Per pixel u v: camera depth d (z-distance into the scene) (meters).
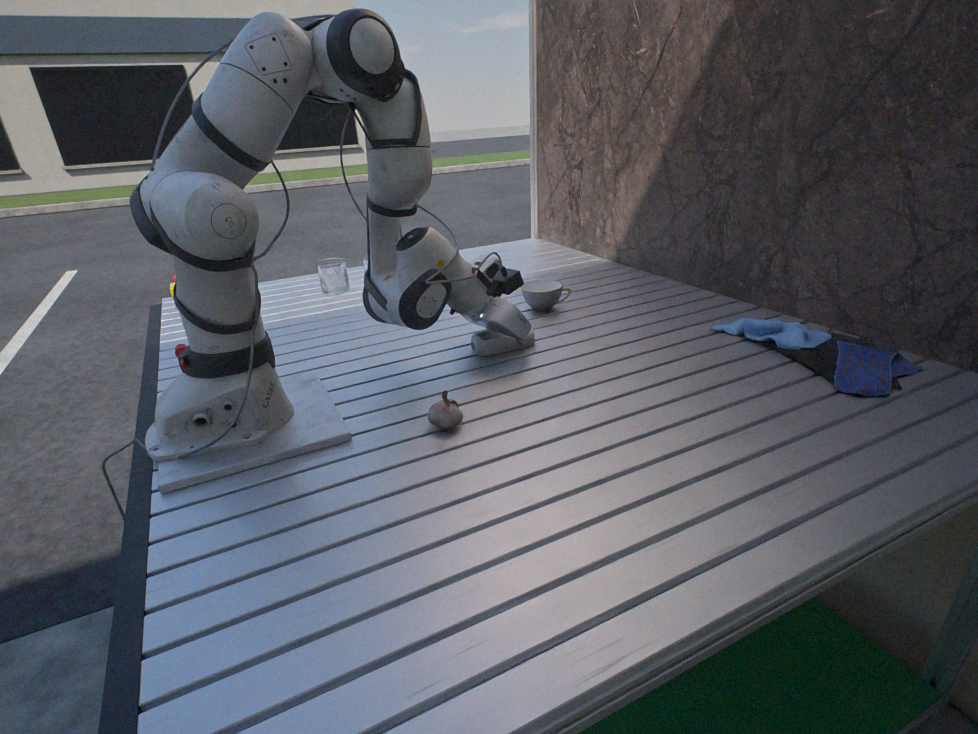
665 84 1.426
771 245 1.268
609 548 0.640
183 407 0.828
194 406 0.830
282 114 0.783
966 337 0.978
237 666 0.530
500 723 0.466
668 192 1.503
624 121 1.586
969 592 1.025
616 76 1.572
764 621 0.610
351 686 0.503
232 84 0.741
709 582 0.588
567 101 1.790
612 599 0.575
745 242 1.327
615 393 0.977
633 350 1.140
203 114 0.740
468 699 0.486
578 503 0.715
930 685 1.129
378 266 1.053
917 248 1.011
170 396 0.841
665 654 0.525
